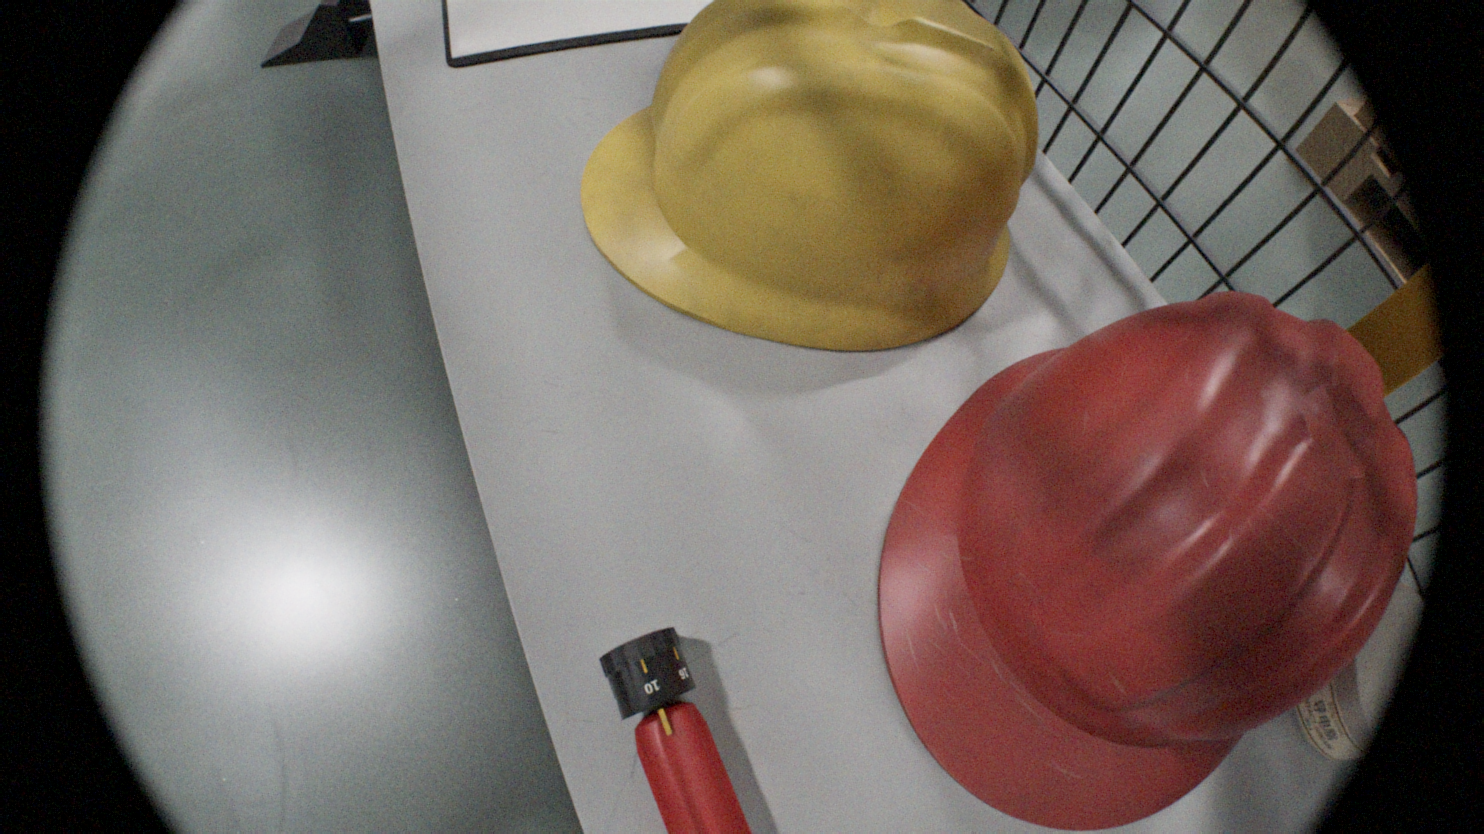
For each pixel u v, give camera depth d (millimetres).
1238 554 182
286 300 633
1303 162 347
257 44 829
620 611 284
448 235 370
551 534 297
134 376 579
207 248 656
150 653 467
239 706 461
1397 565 183
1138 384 224
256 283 640
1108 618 210
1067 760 253
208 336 607
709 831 224
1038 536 232
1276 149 360
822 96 265
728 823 226
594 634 279
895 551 298
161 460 544
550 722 261
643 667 243
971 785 257
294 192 700
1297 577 176
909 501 309
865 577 300
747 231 313
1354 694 240
